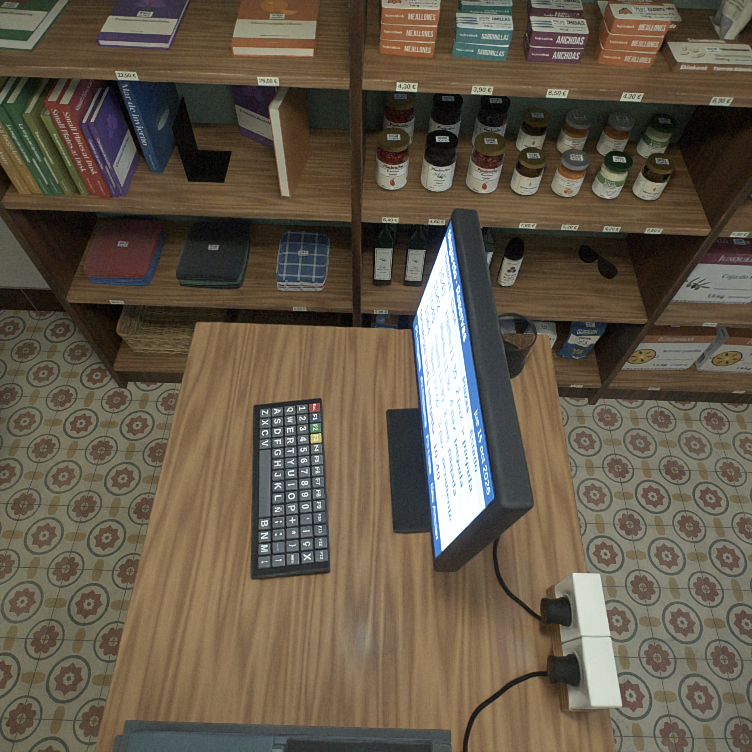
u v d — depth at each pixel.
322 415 0.998
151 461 1.964
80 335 2.230
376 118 1.523
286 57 1.118
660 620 1.741
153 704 0.771
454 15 1.221
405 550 0.890
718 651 1.699
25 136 1.244
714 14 1.258
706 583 1.803
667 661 1.681
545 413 1.025
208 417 1.001
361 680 0.794
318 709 0.774
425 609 0.845
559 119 1.512
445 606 0.848
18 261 2.054
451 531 0.671
